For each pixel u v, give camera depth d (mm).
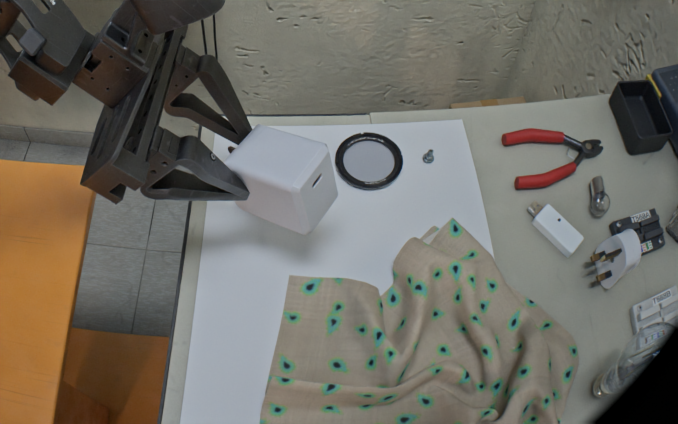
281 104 1415
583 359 251
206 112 392
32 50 279
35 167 548
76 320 1127
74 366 1007
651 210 336
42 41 280
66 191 521
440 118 500
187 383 311
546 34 1071
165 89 346
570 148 435
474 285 319
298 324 344
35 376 349
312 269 386
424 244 361
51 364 360
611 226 344
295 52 1300
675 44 563
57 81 301
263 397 297
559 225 360
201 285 383
